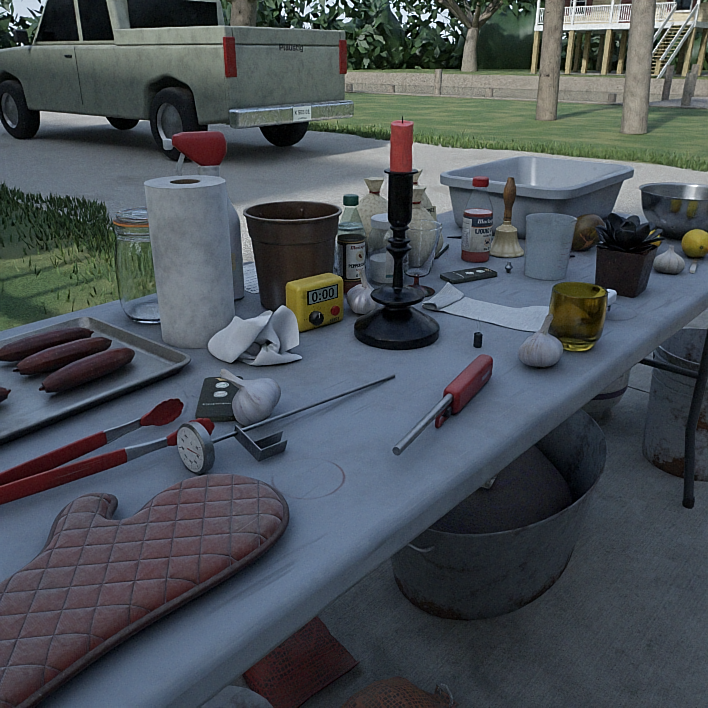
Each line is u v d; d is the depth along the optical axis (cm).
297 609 54.8
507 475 162.2
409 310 102.1
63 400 84.3
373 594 156.7
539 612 151.7
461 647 142.7
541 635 145.7
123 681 46.7
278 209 119.1
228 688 110.4
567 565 165.7
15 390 86.7
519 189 150.6
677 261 132.2
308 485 67.9
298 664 132.8
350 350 99.0
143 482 68.4
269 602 53.5
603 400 220.6
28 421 79.4
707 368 172.5
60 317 111.3
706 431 191.4
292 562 57.6
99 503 61.1
